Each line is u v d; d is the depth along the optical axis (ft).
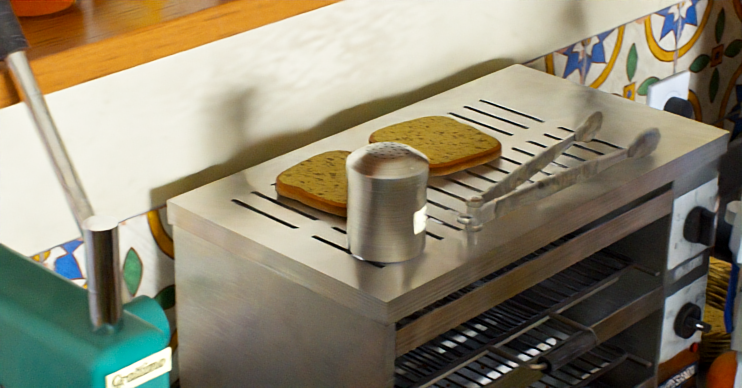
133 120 4.987
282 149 5.501
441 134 5.392
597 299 5.784
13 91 3.746
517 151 5.843
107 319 3.390
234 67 5.228
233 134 5.313
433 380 5.066
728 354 5.913
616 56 6.793
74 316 3.477
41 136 3.651
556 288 5.906
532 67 6.391
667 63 7.096
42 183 4.804
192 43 4.098
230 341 5.027
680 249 5.562
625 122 5.609
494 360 5.659
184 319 5.164
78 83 3.877
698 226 5.533
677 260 5.569
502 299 4.879
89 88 4.827
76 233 4.955
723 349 6.132
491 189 4.930
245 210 4.963
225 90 5.229
